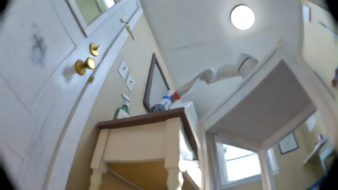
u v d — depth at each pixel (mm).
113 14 926
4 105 238
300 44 1667
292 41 1689
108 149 528
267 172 526
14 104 272
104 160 497
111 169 551
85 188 434
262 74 367
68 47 522
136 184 668
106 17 811
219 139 537
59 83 458
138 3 1431
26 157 266
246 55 675
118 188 606
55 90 436
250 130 569
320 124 1412
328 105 171
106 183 547
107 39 818
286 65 327
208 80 1100
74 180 404
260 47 1825
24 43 320
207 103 2516
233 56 1951
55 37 456
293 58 287
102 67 710
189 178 573
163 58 1978
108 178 571
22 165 243
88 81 608
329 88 1164
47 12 411
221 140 542
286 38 1679
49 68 421
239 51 1896
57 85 448
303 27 1458
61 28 487
